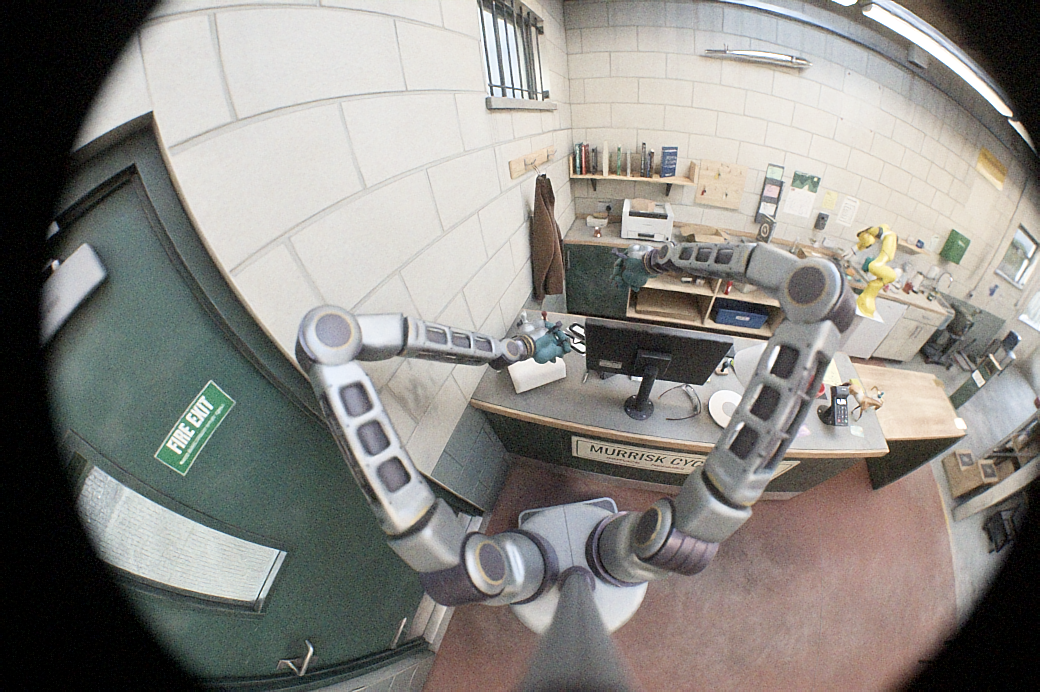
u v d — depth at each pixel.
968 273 0.993
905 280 1.456
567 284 2.566
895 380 0.827
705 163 1.880
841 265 1.762
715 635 0.750
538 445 1.357
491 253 1.127
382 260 0.589
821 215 1.706
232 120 0.178
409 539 0.301
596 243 2.188
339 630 0.416
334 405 0.315
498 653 0.809
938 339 1.662
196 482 0.206
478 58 0.703
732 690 0.450
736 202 2.003
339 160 0.406
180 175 0.134
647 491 1.505
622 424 0.964
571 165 2.051
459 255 0.910
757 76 1.242
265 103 0.216
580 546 0.510
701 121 1.668
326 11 0.210
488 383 1.157
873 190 1.331
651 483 1.386
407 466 0.359
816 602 0.671
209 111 0.135
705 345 0.743
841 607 0.562
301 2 0.157
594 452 1.207
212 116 0.144
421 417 0.811
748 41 1.075
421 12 0.408
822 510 1.099
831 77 0.949
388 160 0.529
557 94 1.543
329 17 0.224
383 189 0.541
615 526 0.469
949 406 0.565
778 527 1.129
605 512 0.568
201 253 0.220
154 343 0.164
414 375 0.762
